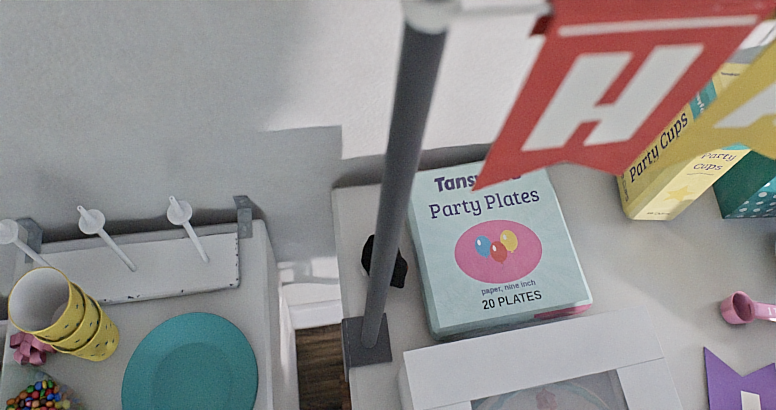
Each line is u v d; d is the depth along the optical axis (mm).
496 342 606
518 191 785
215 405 741
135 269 806
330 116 705
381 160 818
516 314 714
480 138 806
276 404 827
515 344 607
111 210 829
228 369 761
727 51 258
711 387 723
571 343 611
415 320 741
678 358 743
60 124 642
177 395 743
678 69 266
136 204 825
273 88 642
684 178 709
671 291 782
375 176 857
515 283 729
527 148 315
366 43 601
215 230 861
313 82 643
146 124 666
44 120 632
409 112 276
